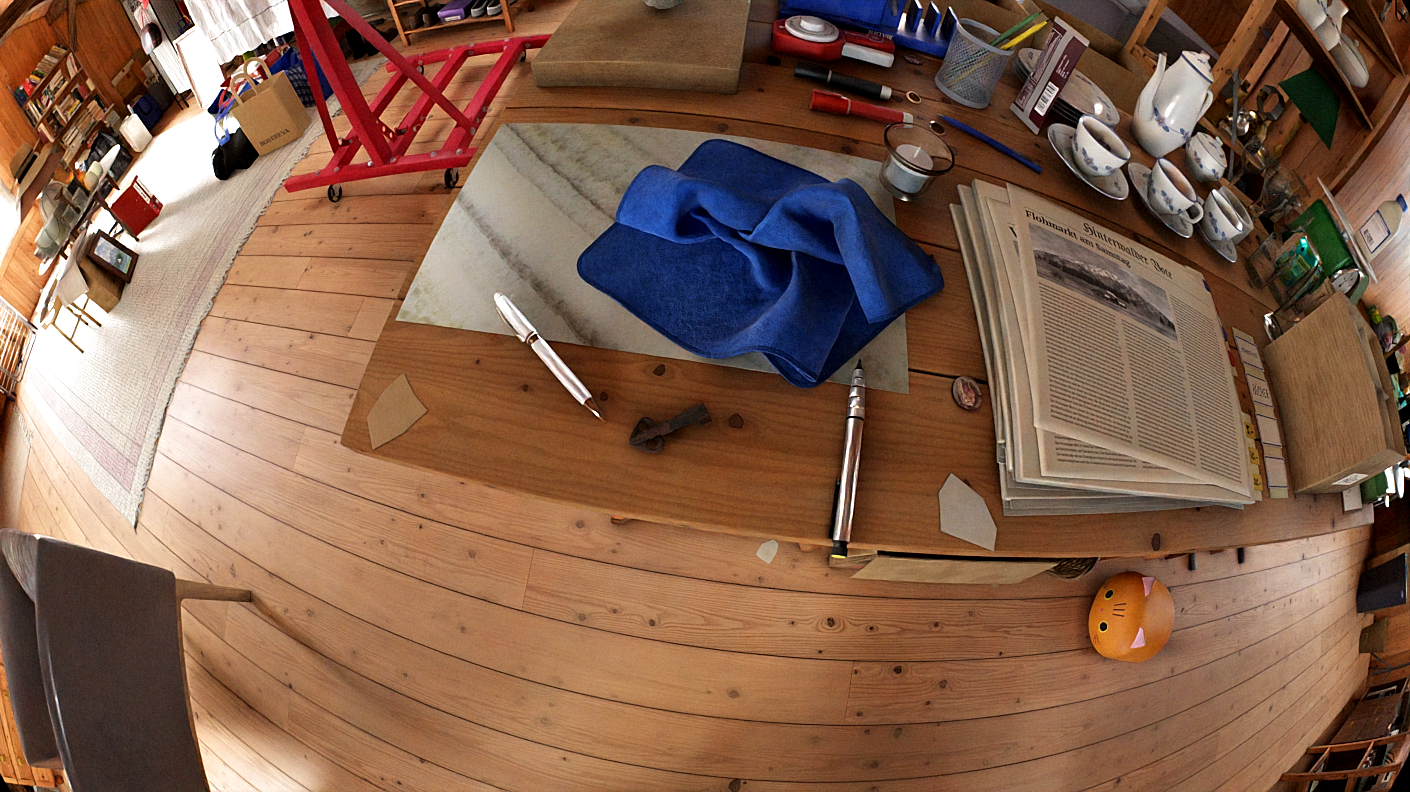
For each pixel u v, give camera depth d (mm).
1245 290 430
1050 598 951
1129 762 717
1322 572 822
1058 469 286
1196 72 365
